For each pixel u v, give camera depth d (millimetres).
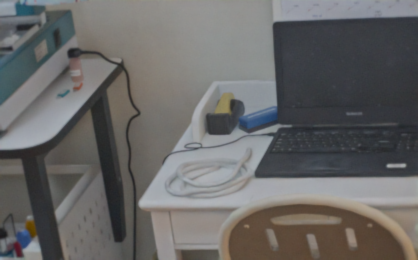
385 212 2539
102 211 3148
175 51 3138
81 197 3008
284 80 2877
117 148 3295
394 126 2813
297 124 2885
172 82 3175
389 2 2913
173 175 2737
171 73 3165
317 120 2869
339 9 2949
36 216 2715
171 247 2703
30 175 2676
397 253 2484
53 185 3395
